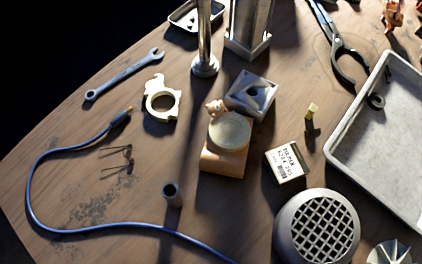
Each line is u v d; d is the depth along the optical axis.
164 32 0.551
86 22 1.825
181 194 0.404
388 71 0.508
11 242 1.132
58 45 1.727
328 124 0.459
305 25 0.569
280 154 0.412
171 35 0.547
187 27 0.555
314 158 0.431
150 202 0.397
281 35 0.552
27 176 0.407
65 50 1.702
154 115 0.448
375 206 0.393
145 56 0.515
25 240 0.359
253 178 0.416
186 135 0.447
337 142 0.439
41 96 1.533
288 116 0.465
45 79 1.592
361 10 0.609
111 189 0.404
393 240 0.360
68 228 0.373
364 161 0.425
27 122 1.450
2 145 1.378
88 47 1.708
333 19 0.584
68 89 1.554
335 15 0.592
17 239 1.143
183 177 0.415
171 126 0.454
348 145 0.438
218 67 0.501
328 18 0.571
